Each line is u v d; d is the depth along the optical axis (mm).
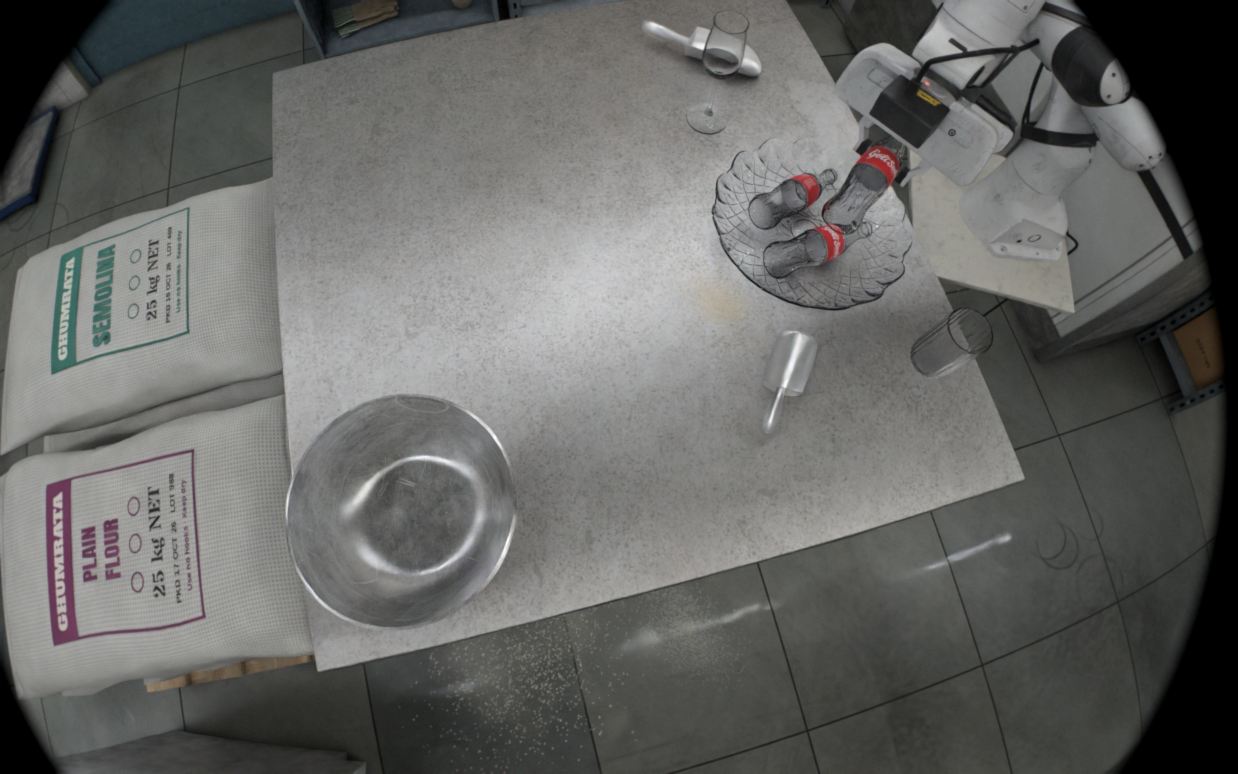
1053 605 1470
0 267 1770
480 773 1348
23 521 833
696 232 814
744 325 771
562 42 925
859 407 739
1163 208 1124
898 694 1407
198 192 1844
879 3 1834
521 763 1357
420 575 666
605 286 787
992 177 906
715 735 1380
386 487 698
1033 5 441
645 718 1392
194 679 1284
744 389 744
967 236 967
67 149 1928
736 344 763
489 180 837
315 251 800
